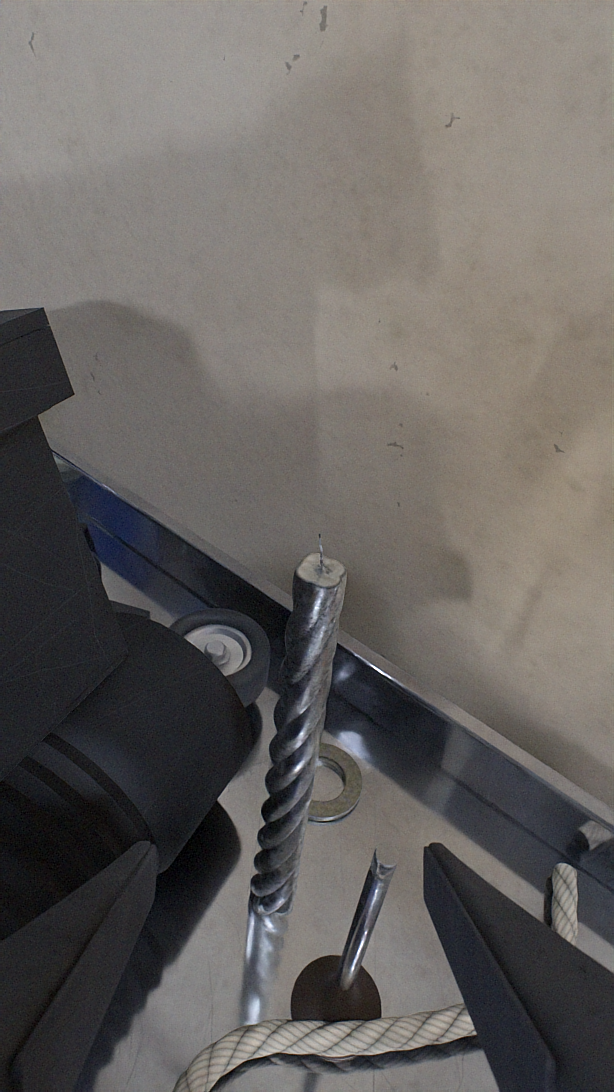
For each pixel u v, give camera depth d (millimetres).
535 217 286
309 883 336
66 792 257
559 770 408
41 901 237
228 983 300
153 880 160
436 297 329
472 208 301
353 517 426
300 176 348
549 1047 89
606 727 373
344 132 323
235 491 489
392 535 412
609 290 280
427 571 407
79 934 115
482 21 268
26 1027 90
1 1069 83
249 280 398
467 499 367
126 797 270
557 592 357
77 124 433
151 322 468
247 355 425
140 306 469
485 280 311
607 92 253
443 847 162
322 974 300
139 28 372
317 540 456
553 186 277
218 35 343
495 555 371
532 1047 89
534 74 265
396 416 373
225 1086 273
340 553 447
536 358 311
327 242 354
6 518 240
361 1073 280
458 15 273
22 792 253
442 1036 281
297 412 418
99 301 495
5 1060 84
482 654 407
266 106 343
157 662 303
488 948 115
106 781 267
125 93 397
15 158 486
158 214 421
